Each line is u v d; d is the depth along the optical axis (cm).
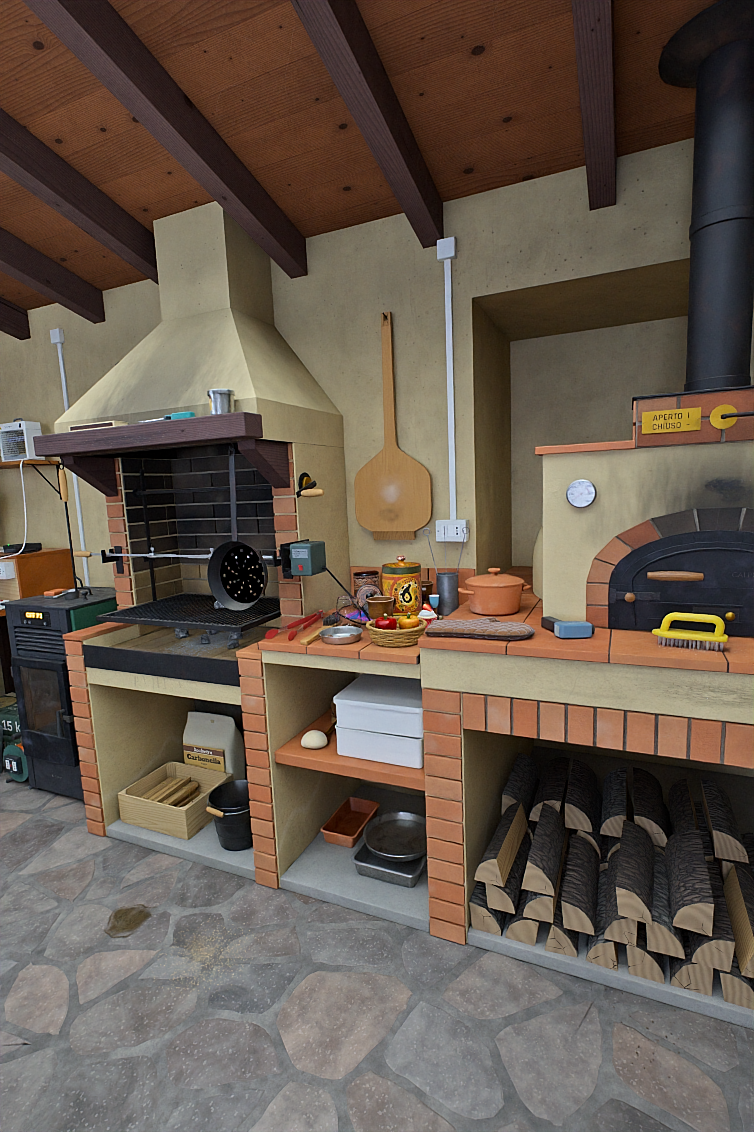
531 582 240.2
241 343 199.5
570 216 189.5
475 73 155.9
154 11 144.0
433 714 162.6
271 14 143.2
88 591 281.7
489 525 240.4
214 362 198.8
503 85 159.0
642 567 153.7
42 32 151.0
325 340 232.7
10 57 158.5
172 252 221.3
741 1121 121.1
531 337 267.5
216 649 220.1
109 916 188.6
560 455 160.1
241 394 183.2
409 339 218.1
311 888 192.5
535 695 149.6
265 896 194.7
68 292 261.0
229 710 270.8
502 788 215.8
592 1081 130.3
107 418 207.2
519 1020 146.0
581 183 186.7
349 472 237.1
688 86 155.5
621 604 157.6
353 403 231.7
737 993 142.5
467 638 157.6
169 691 206.3
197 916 186.8
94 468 226.3
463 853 165.7
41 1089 133.9
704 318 148.6
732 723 131.7
